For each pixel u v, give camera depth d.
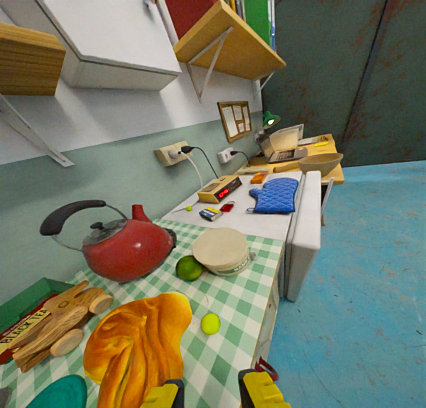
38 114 0.293
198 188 0.762
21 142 0.281
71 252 0.366
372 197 1.277
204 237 0.260
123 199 0.454
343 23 0.900
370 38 0.901
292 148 1.223
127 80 0.371
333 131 1.348
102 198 0.406
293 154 0.991
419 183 1.259
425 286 0.666
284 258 0.361
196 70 0.636
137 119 0.456
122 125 0.423
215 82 0.759
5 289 0.289
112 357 0.157
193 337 0.180
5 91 0.249
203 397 0.136
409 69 0.929
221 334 0.174
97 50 0.265
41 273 0.327
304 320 0.686
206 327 0.168
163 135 0.542
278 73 1.197
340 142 1.392
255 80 1.170
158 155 0.522
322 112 1.274
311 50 1.033
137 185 0.485
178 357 0.155
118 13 0.283
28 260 0.309
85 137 0.358
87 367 0.154
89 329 0.230
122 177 0.442
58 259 0.348
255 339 0.161
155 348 0.154
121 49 0.295
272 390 0.071
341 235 1.032
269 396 0.068
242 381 0.080
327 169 0.575
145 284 0.277
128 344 0.165
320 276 0.835
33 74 0.233
